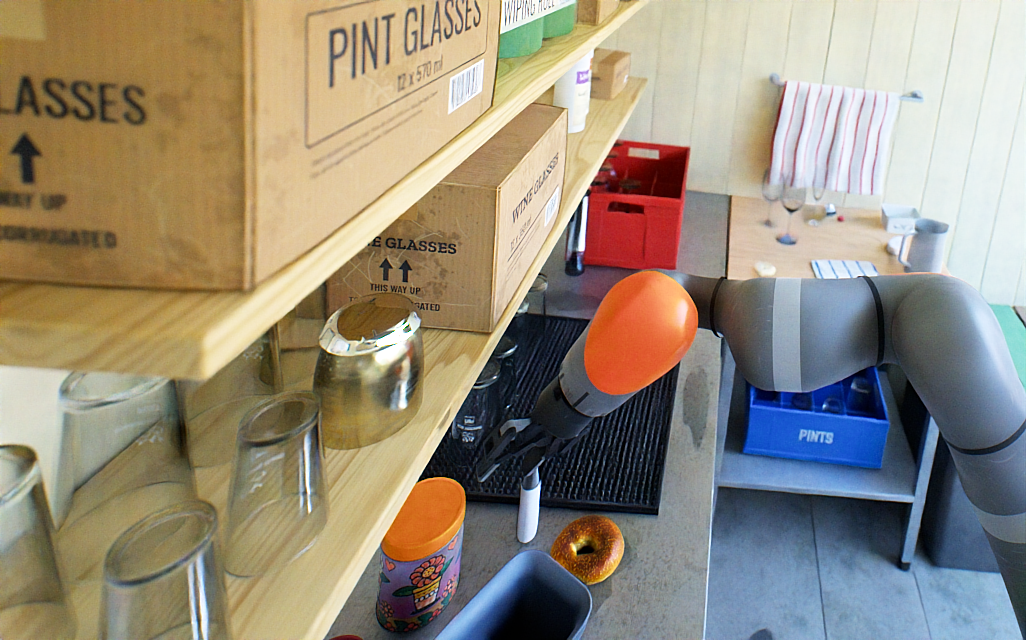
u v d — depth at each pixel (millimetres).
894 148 2248
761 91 2196
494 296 793
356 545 533
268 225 369
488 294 790
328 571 513
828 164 2156
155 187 347
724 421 1760
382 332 620
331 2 399
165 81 337
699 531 1001
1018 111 2240
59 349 328
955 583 1857
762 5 2142
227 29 334
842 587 1801
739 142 2227
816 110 2123
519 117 1010
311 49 385
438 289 784
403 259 775
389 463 608
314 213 410
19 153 339
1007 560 721
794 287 786
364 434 619
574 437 870
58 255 352
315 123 398
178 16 331
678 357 773
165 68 335
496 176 796
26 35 328
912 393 2205
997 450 677
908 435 2203
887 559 1898
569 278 1625
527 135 941
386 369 622
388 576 814
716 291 854
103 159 342
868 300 797
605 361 763
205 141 344
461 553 926
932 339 698
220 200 351
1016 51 2197
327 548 529
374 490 581
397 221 765
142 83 336
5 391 493
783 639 1654
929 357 690
